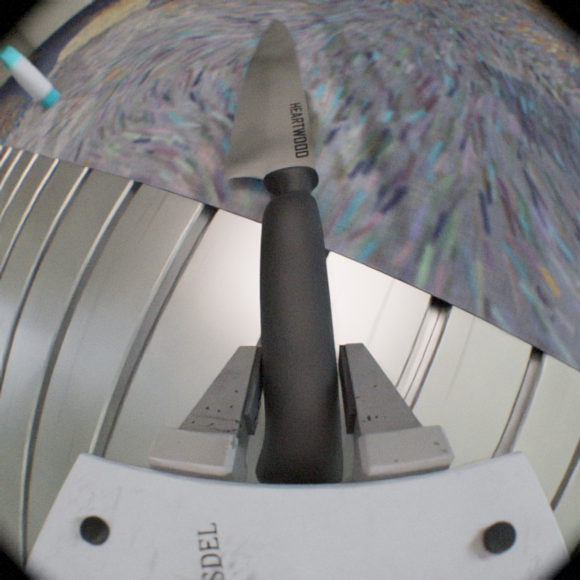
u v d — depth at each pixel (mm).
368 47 149
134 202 140
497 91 129
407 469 51
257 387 86
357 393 76
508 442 92
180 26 196
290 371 85
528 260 104
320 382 83
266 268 97
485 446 91
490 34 148
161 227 133
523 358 96
